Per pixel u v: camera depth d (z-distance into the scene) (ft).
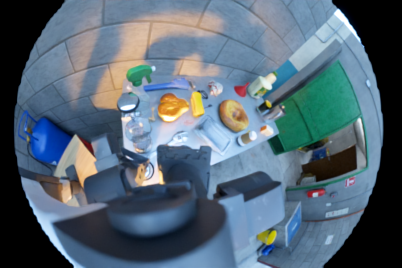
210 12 0.969
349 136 5.144
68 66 0.675
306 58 3.429
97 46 0.799
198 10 0.917
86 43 0.636
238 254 3.119
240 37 1.490
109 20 0.582
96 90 1.459
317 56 2.493
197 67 2.035
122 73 1.478
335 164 4.433
